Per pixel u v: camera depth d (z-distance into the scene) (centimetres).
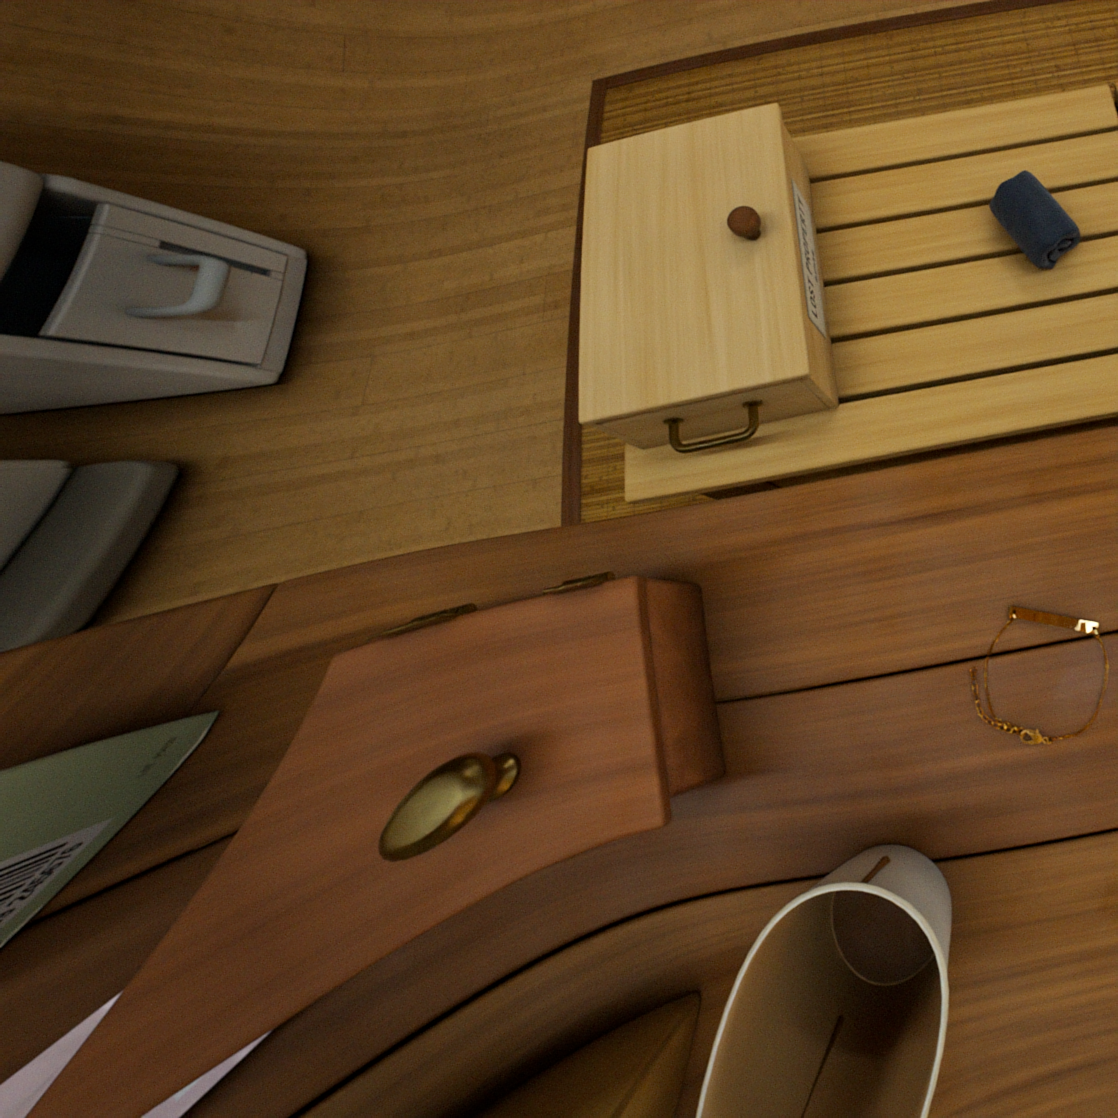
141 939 29.4
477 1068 27.0
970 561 32.0
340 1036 27.8
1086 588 31.4
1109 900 27.0
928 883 24.7
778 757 29.5
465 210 129.0
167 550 108.6
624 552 32.8
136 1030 23.6
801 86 134.8
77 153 132.9
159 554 108.5
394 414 114.6
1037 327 68.4
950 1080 25.5
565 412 113.3
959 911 27.1
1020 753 29.2
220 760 30.8
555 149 132.8
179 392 114.5
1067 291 69.7
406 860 23.8
